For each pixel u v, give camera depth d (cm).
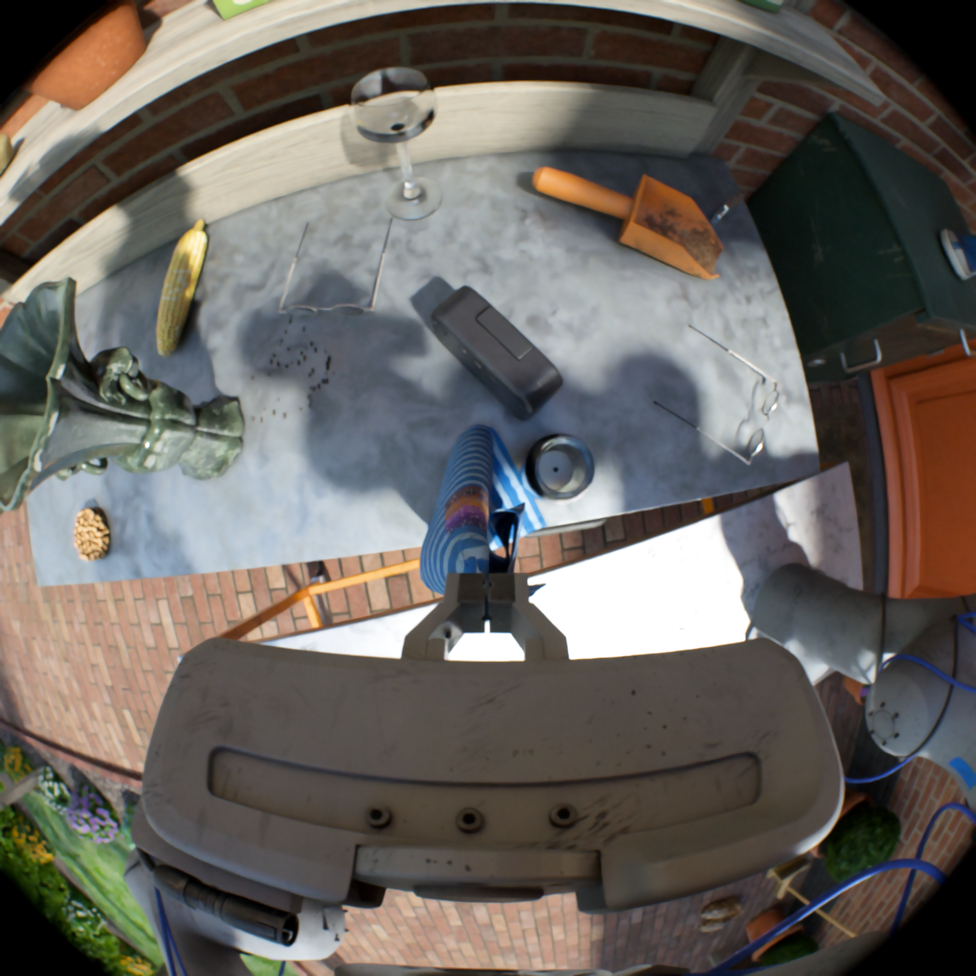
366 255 45.4
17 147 12.4
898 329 42.4
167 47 12.4
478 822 7.6
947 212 30.0
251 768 8.5
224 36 12.4
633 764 8.5
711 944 130.6
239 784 8.1
